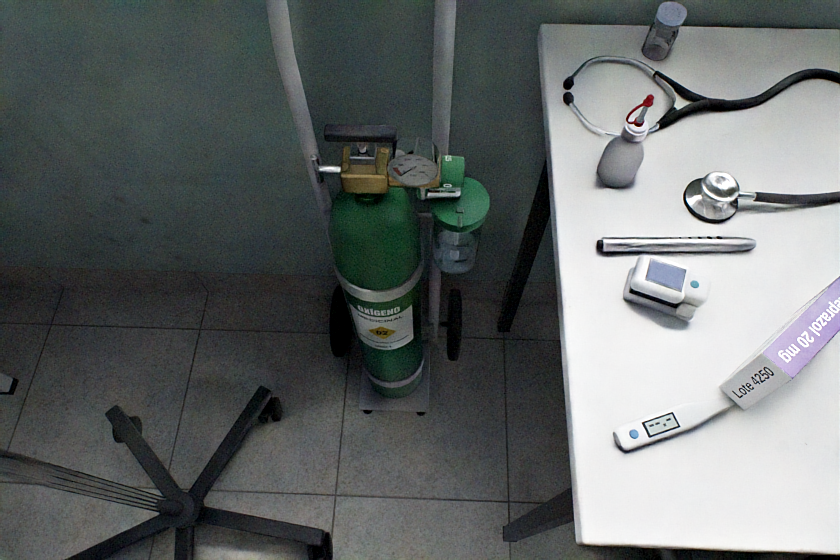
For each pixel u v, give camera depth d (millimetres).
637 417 440
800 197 513
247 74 734
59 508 1118
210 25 669
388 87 746
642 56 610
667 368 457
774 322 474
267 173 916
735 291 487
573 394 448
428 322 1184
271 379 1231
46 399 1215
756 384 407
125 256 1185
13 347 1268
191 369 1243
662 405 444
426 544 1086
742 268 496
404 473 1143
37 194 993
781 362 385
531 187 924
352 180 574
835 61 605
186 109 794
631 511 410
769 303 481
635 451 429
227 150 869
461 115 786
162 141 856
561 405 1202
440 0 502
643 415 440
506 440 1171
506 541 1081
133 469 1150
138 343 1270
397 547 1084
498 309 1300
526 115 781
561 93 588
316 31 672
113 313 1302
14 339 1276
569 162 548
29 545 1089
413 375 1062
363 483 1135
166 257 1183
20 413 1203
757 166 545
